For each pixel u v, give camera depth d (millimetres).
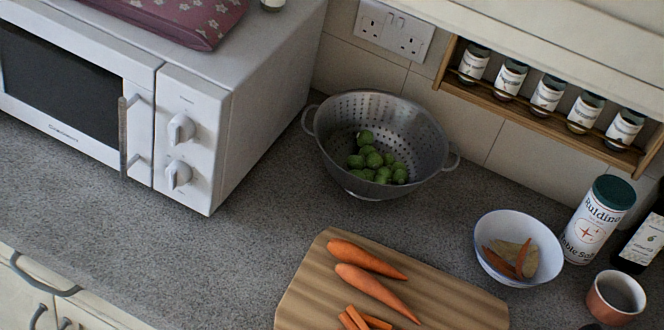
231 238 1210
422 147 1360
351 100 1365
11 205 1177
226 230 1220
